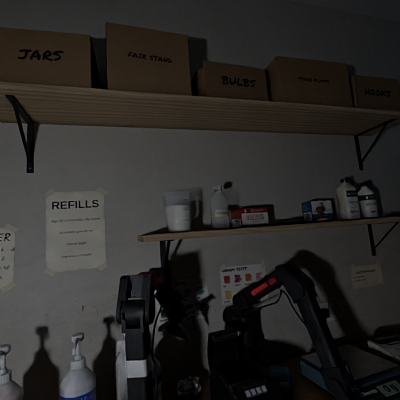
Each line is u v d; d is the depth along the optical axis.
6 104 0.896
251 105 1.036
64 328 0.974
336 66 1.209
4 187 0.993
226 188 1.234
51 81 0.864
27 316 0.949
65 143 1.076
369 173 1.481
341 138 1.466
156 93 0.935
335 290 1.305
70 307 0.990
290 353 1.192
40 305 0.965
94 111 0.990
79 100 0.906
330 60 1.535
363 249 1.389
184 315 0.945
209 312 1.121
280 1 1.504
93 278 1.026
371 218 1.226
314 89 1.157
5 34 0.856
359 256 1.375
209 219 1.189
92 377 0.774
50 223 1.014
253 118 1.159
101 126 1.125
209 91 1.019
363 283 1.352
